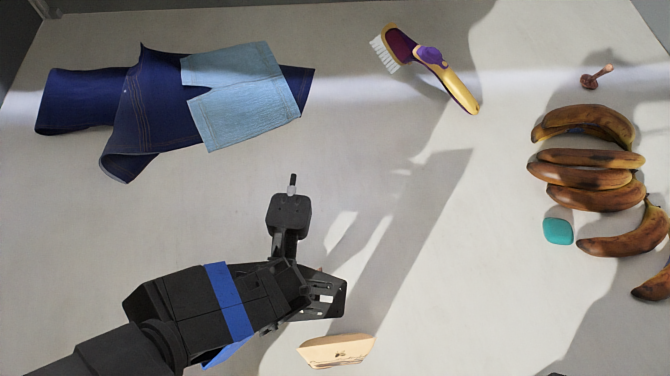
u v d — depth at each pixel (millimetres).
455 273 553
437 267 558
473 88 736
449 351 501
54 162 648
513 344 505
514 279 549
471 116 701
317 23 831
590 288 543
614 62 773
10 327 514
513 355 498
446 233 584
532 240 579
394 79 747
